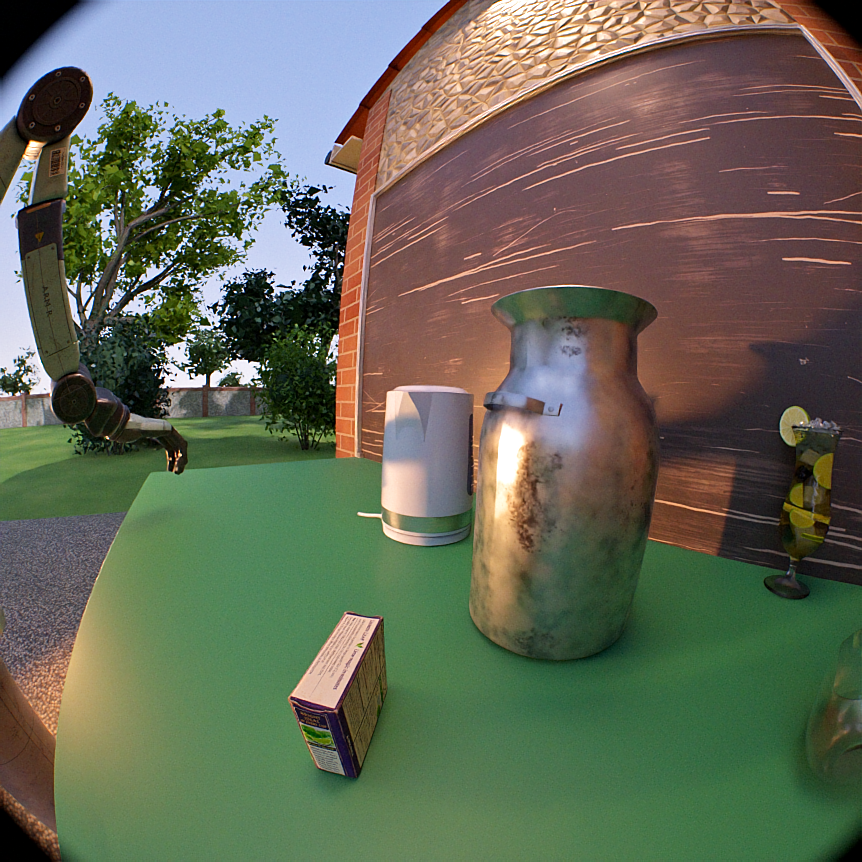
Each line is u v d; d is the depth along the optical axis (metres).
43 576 0.898
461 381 0.822
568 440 0.218
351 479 0.882
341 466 1.048
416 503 0.475
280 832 0.077
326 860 0.067
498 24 0.632
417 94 1.023
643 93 0.357
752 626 0.227
